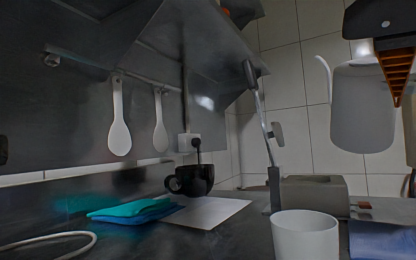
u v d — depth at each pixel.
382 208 0.429
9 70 0.409
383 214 0.396
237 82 1.191
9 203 0.381
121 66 0.649
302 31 1.291
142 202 0.519
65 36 0.509
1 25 0.404
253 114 1.417
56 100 0.479
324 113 1.217
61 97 0.489
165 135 0.678
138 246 0.332
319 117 1.228
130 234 0.382
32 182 0.420
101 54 0.585
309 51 1.268
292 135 1.294
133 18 0.529
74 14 0.534
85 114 0.536
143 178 0.666
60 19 0.502
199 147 0.887
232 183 1.300
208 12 0.591
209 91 1.147
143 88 0.721
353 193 1.134
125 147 0.539
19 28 0.429
